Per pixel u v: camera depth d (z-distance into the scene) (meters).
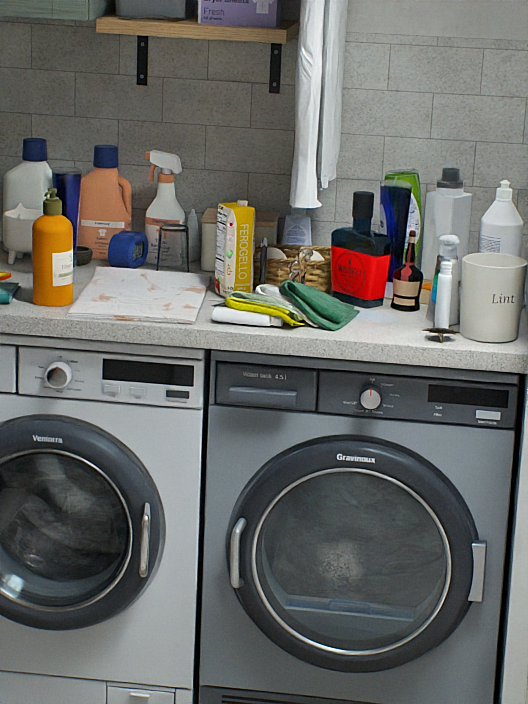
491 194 3.696
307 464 3.249
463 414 3.216
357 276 3.413
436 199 3.625
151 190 3.798
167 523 3.364
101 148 3.685
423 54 3.637
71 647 3.465
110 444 3.310
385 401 3.230
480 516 3.269
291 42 3.669
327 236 3.770
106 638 3.449
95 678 3.476
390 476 3.233
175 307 3.336
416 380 3.211
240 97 3.715
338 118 3.559
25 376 3.319
